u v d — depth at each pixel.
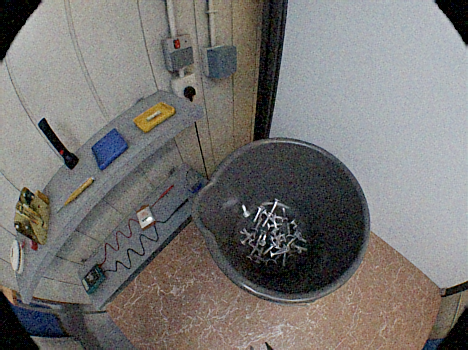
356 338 0.245
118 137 0.312
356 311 0.310
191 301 0.367
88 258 0.460
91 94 0.281
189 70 0.506
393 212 0.352
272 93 0.403
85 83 0.247
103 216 0.508
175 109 0.364
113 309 0.307
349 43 0.197
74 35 0.134
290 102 0.403
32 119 0.148
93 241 0.495
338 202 0.358
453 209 0.152
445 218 0.184
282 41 0.281
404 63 0.138
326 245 0.358
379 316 0.270
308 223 0.482
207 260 0.441
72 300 0.401
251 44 0.643
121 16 0.199
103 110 0.343
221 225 0.341
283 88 0.385
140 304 0.340
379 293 0.326
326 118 0.361
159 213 0.610
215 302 0.369
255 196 0.504
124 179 0.535
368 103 0.257
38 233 0.139
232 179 0.375
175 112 0.356
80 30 0.138
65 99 0.218
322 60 0.265
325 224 0.401
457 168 0.122
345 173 0.327
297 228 0.469
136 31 0.267
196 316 0.340
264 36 0.271
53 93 0.177
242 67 0.710
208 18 0.397
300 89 0.356
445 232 0.188
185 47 0.394
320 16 0.189
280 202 0.535
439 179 0.182
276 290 0.212
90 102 0.291
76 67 0.198
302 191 0.463
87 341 0.458
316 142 0.432
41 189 0.233
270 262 0.433
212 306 0.362
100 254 0.483
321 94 0.327
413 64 0.122
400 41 0.113
